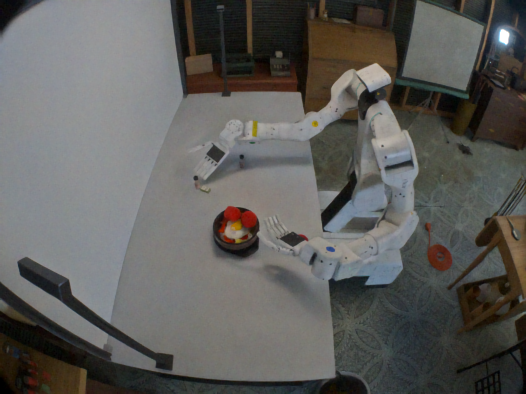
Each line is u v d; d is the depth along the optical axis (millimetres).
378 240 947
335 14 2387
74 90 685
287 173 1410
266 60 2837
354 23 2265
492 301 1599
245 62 2514
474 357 1354
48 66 529
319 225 1218
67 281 327
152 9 1136
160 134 1521
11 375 559
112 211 1010
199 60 2465
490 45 2172
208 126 1662
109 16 773
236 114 1739
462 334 1483
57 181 657
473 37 1901
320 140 2707
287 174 1406
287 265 1100
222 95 1877
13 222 467
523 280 934
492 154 2739
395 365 1420
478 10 1956
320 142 2688
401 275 1815
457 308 1614
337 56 2255
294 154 1499
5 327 874
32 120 514
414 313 1630
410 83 2442
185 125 1676
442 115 3148
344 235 1583
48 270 332
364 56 2250
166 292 1018
